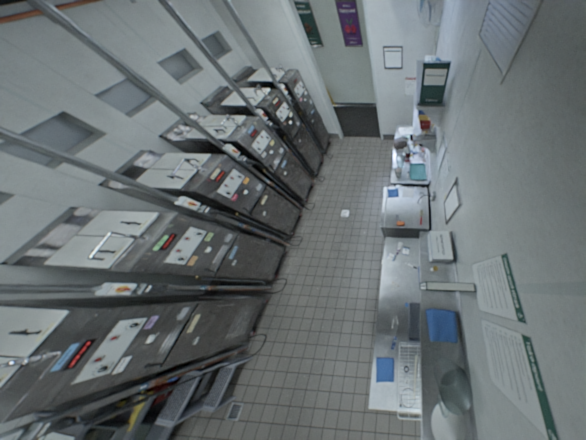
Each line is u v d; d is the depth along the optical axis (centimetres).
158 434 154.4
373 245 263.0
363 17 316.1
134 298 142.8
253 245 193.9
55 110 121.4
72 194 128.9
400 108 324.6
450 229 114.2
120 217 125.4
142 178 145.2
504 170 54.6
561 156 34.7
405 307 143.9
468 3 96.8
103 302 116.7
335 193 316.0
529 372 40.5
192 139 174.5
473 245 76.0
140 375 113.2
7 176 107.6
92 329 94.8
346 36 340.9
